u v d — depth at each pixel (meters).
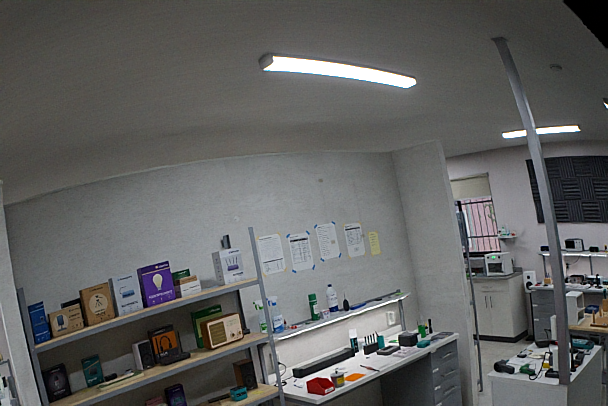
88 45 1.423
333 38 1.922
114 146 3.044
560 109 3.100
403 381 4.199
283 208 3.747
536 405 2.393
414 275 4.652
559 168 5.021
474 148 5.895
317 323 3.783
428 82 2.751
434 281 4.451
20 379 2.280
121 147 3.130
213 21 1.548
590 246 4.891
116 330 3.140
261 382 3.756
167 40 1.628
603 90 2.024
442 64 2.338
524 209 5.869
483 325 6.601
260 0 1.423
